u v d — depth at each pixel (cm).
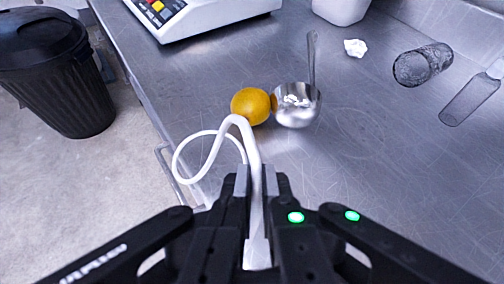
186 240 8.5
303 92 34.9
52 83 107.6
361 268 8.9
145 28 55.6
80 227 112.1
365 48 53.7
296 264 6.0
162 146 48.7
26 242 106.7
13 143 135.8
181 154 36.2
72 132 134.0
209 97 43.8
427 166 38.4
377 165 37.7
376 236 7.7
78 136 137.8
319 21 64.0
